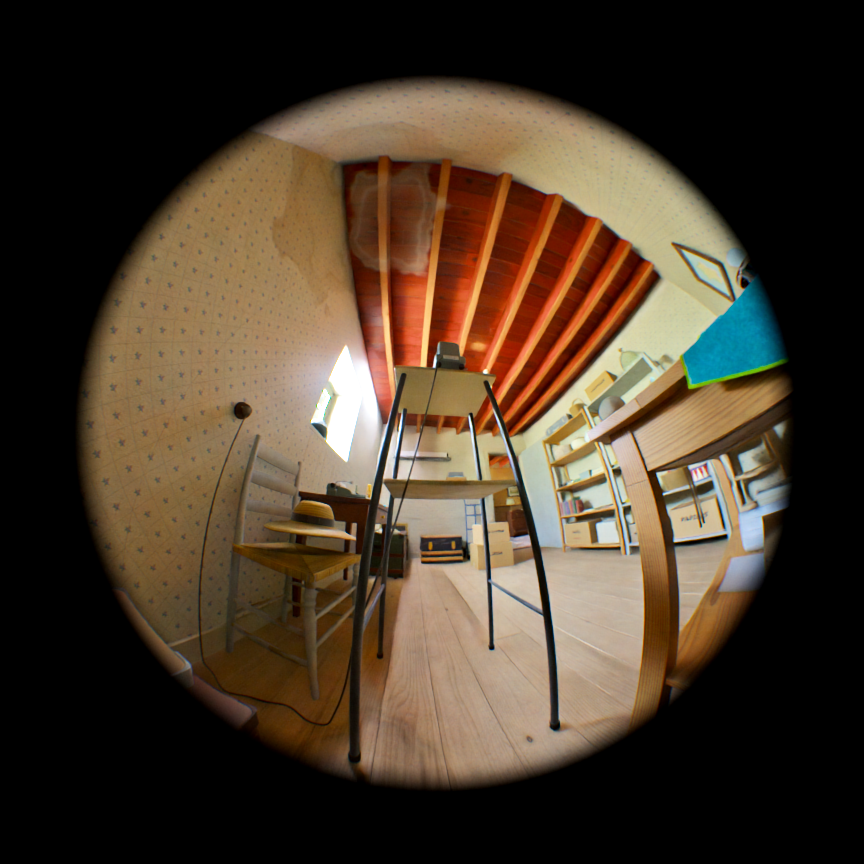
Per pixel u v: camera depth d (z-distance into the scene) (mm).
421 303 1609
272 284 496
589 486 2104
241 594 353
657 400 196
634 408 236
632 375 1310
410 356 2244
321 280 853
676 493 892
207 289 229
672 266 435
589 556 1450
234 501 449
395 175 568
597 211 485
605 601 557
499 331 1786
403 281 1391
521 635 519
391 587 1266
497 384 2709
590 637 352
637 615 329
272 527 436
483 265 1134
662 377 174
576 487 2357
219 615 220
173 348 189
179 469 241
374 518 370
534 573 1397
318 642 284
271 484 640
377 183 606
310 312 851
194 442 299
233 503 443
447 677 320
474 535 2209
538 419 3519
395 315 1720
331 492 1060
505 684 257
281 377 728
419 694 243
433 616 797
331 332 1174
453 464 3525
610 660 197
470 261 1218
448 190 688
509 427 3924
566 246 937
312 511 569
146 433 143
